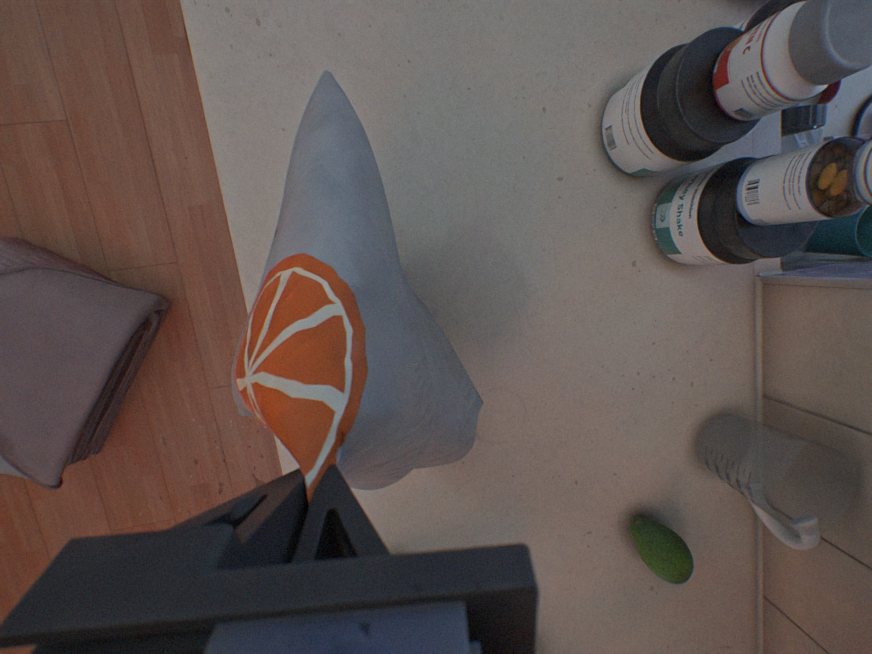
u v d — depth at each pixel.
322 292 0.161
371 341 0.163
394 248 0.250
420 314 0.320
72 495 1.276
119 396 1.201
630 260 0.469
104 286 1.059
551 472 0.494
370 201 0.225
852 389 0.412
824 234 0.544
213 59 0.377
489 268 0.445
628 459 0.507
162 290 1.229
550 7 0.415
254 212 0.401
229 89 0.382
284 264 0.179
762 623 0.575
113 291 1.061
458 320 0.449
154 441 1.293
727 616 0.569
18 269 0.979
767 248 0.368
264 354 0.148
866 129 0.601
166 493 1.318
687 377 0.503
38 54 1.098
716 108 0.339
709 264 0.439
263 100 0.388
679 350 0.496
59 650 0.068
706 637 0.569
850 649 0.455
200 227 1.220
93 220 1.175
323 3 0.384
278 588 0.064
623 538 0.524
